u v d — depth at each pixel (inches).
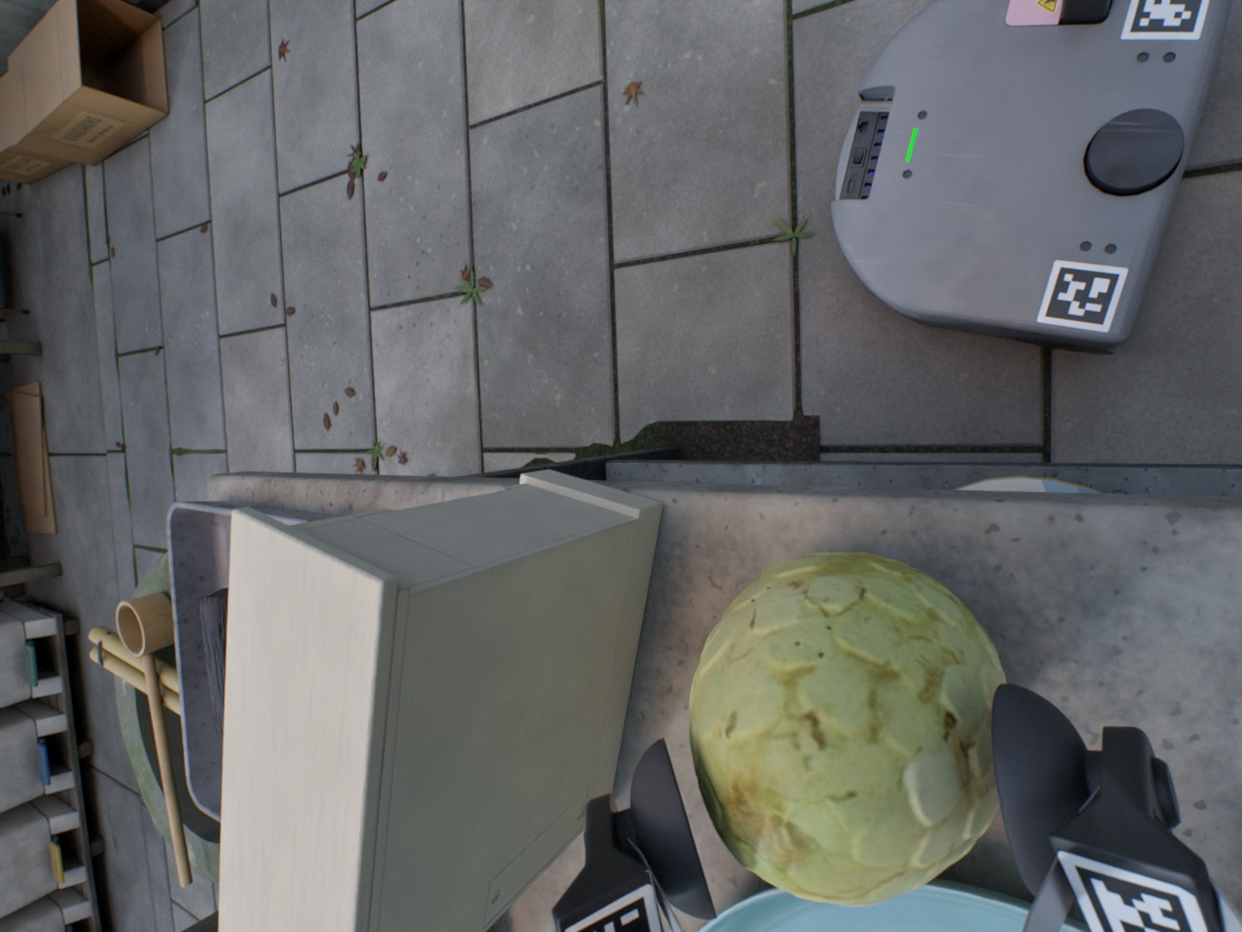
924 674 5.79
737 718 5.73
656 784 5.71
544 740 8.79
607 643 9.80
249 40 58.92
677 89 37.99
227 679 7.10
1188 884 3.35
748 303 36.84
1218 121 25.99
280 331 59.60
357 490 14.34
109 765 88.36
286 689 6.51
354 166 52.52
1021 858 4.56
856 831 5.15
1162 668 7.33
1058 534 7.75
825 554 7.67
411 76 48.78
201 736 16.99
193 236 66.22
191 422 69.14
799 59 34.31
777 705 5.58
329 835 6.34
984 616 8.23
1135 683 7.47
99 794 91.14
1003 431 30.94
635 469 30.92
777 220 35.47
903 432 33.24
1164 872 3.44
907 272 26.84
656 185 39.19
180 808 31.02
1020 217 24.65
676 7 37.60
